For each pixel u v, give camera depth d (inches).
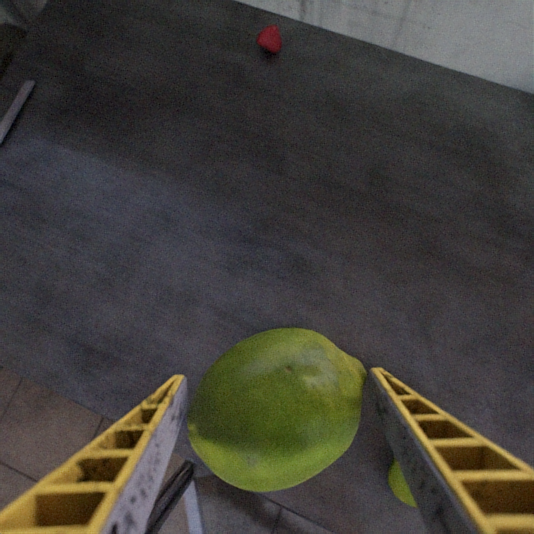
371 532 16.31
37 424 50.68
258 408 4.84
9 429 50.78
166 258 19.29
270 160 20.00
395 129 19.91
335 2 19.79
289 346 5.32
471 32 18.29
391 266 18.51
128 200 20.05
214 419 5.03
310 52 21.14
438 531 3.42
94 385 18.27
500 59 18.99
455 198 18.98
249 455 4.80
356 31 20.96
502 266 18.18
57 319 19.02
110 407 18.02
